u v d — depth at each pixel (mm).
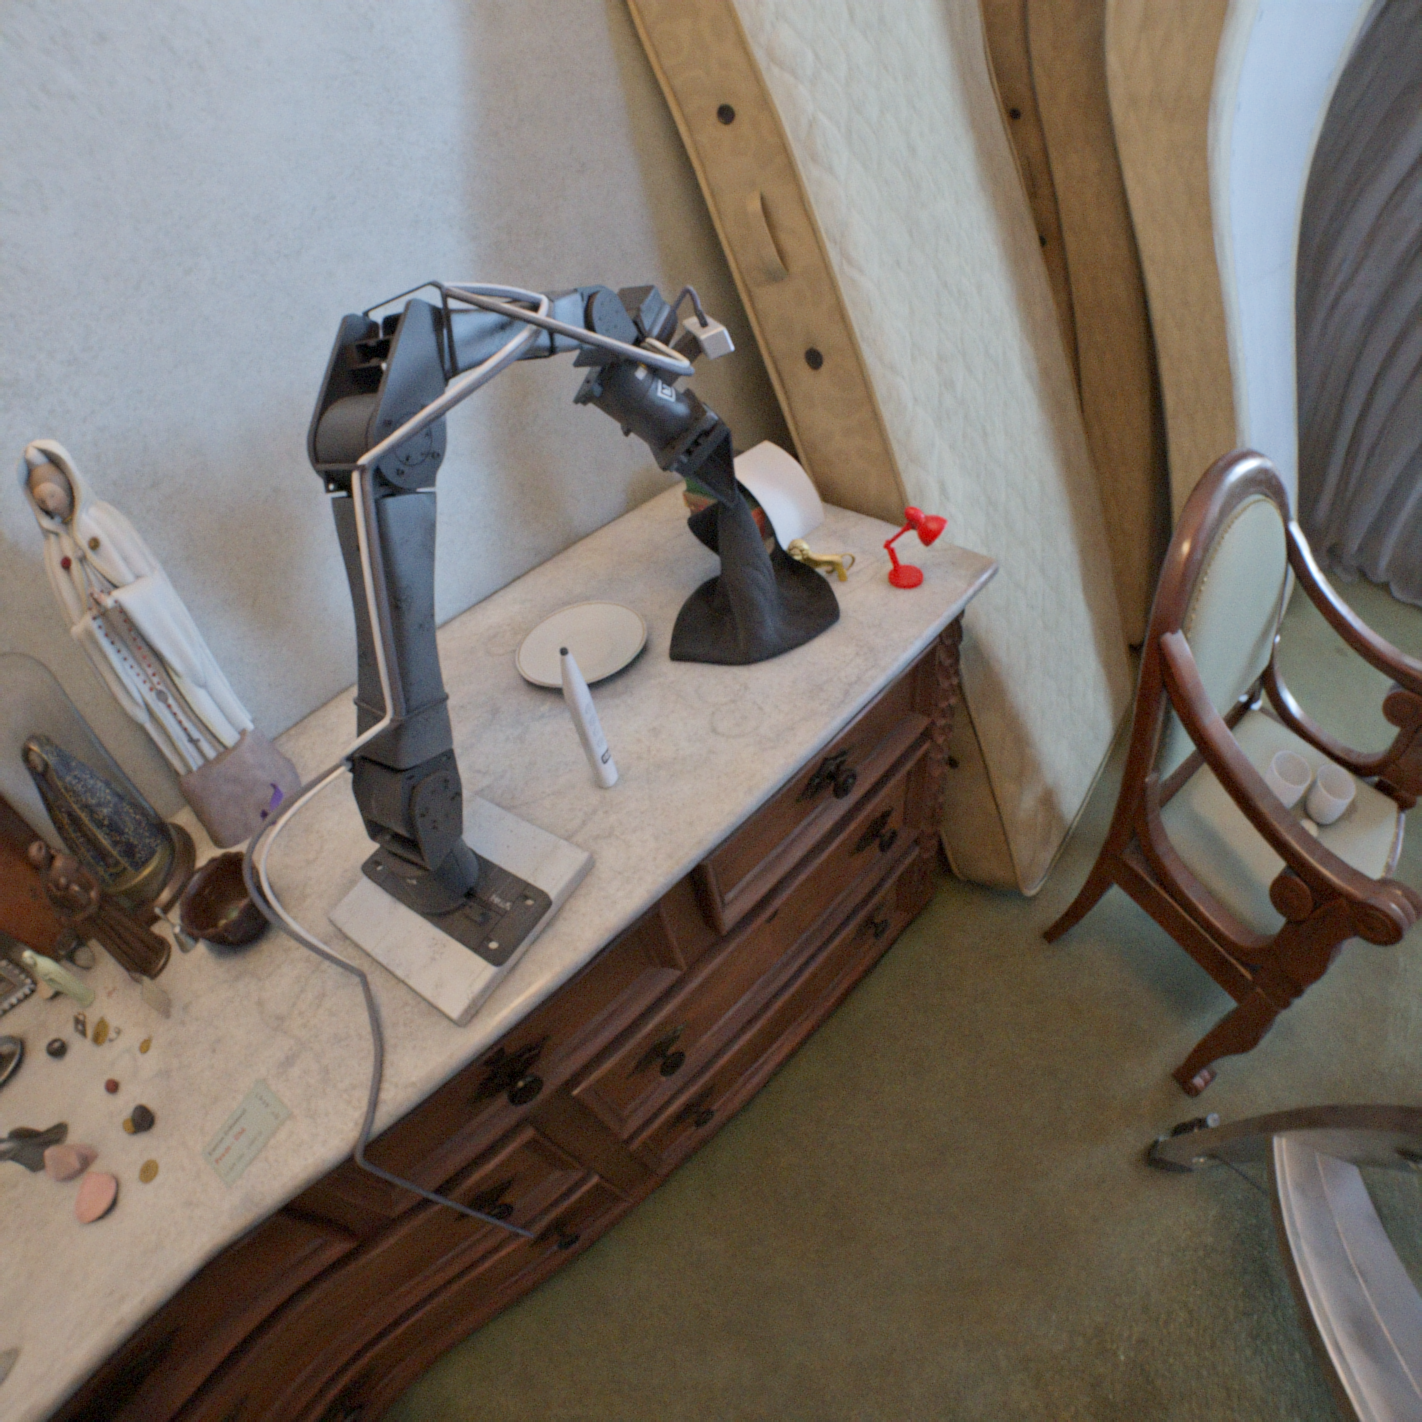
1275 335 1267
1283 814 698
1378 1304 573
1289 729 1084
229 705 691
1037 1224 891
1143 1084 1020
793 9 642
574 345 573
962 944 1323
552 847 630
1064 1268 821
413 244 727
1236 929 821
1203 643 814
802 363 925
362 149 622
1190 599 793
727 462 755
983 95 929
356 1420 676
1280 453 1394
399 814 507
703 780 683
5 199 439
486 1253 771
